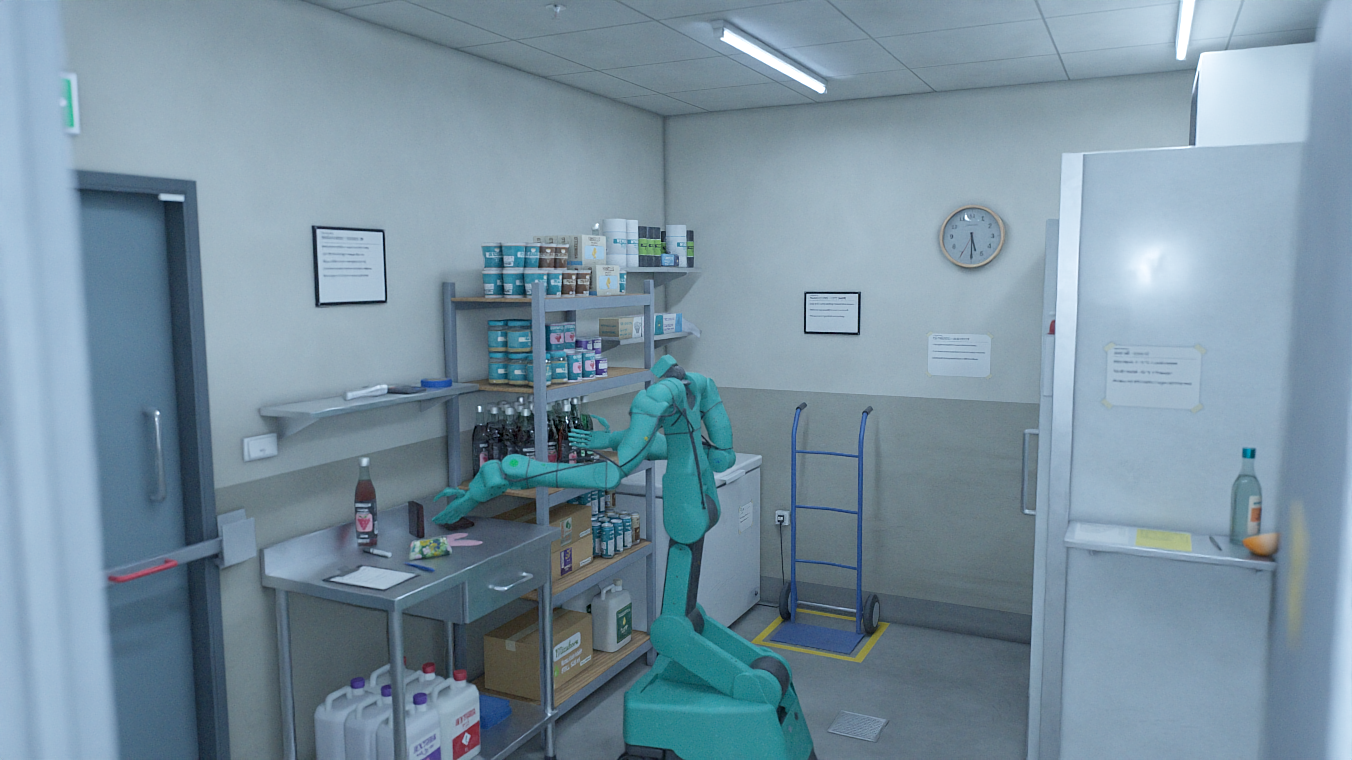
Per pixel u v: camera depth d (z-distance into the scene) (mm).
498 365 3667
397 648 2772
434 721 3011
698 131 5177
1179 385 2912
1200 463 2910
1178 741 3017
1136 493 2999
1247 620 2896
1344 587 473
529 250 3657
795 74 3959
